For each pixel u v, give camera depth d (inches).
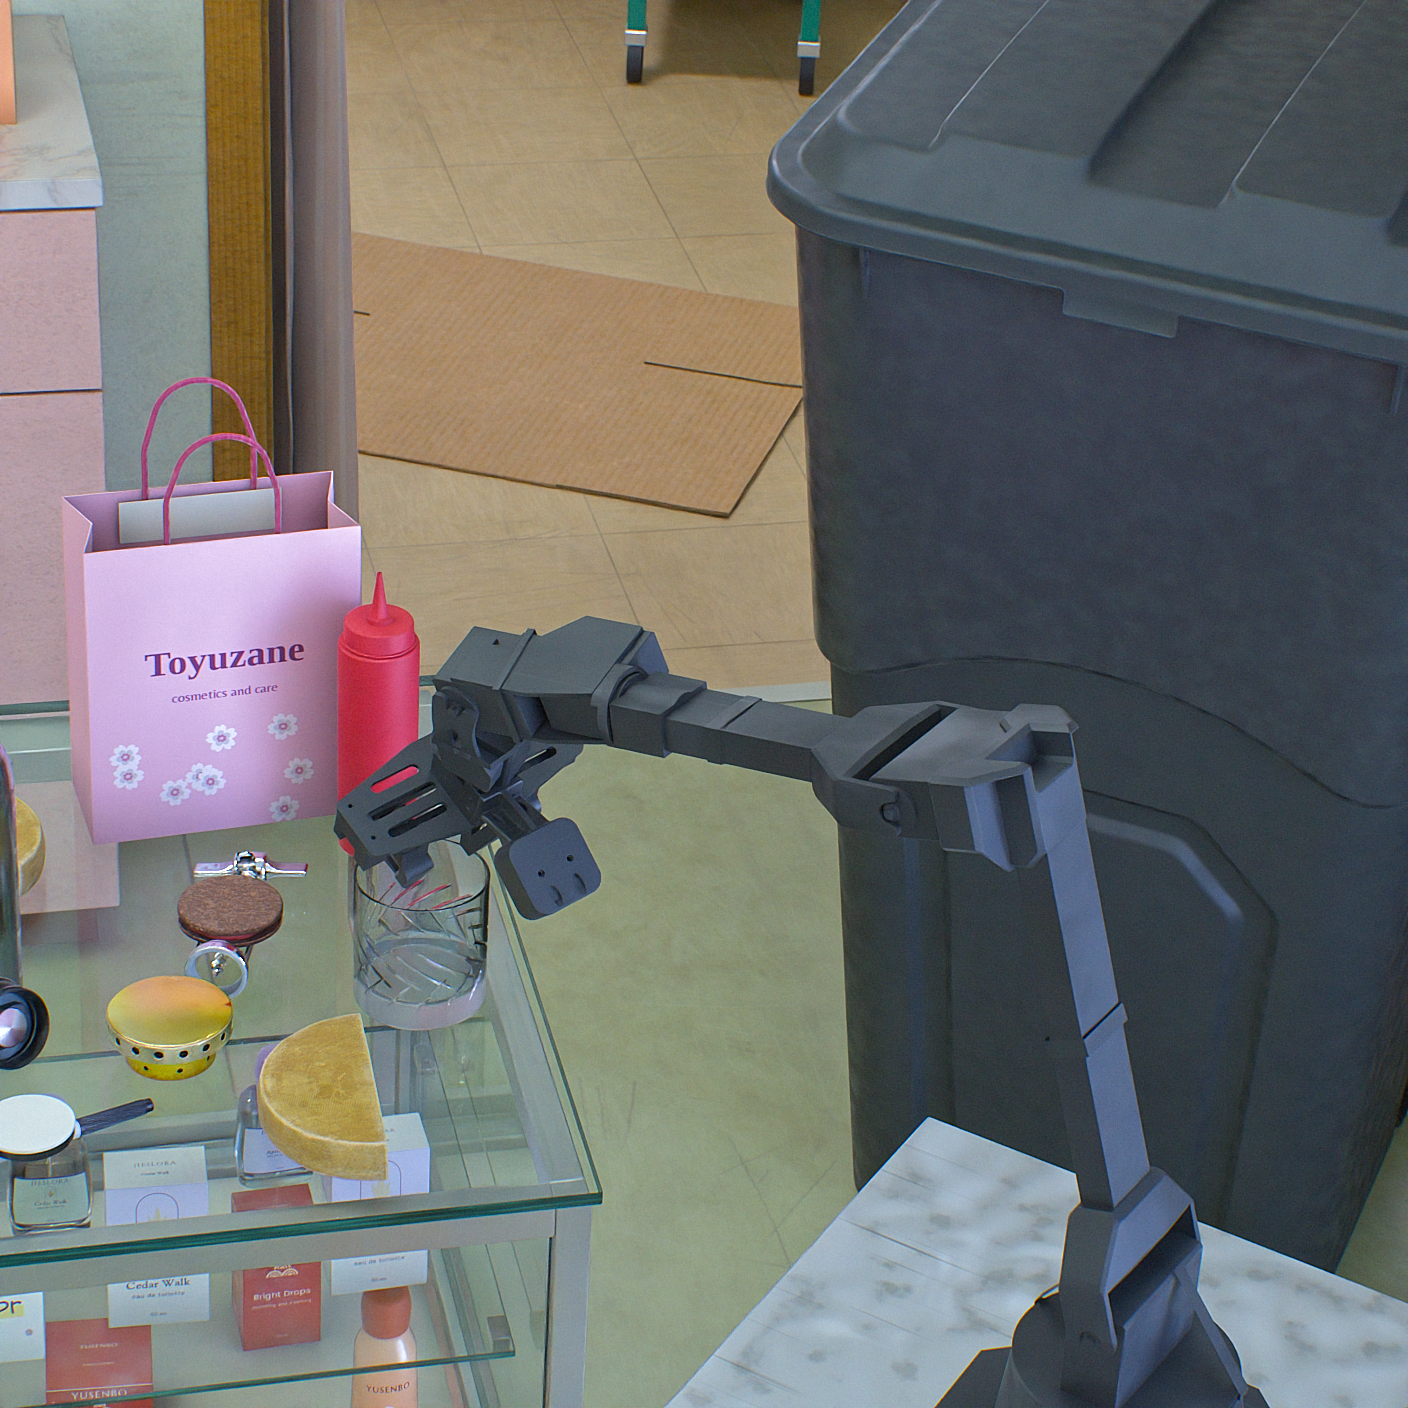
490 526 192.94
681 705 80.76
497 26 253.43
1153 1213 79.54
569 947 160.81
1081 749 128.23
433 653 181.58
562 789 171.61
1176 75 122.74
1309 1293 88.54
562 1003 157.27
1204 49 124.51
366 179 230.32
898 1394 84.74
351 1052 90.57
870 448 123.88
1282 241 114.67
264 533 100.29
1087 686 126.56
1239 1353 86.57
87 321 142.34
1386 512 117.15
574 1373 91.13
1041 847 75.76
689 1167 148.24
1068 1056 77.65
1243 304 114.21
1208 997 132.32
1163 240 115.83
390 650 96.69
